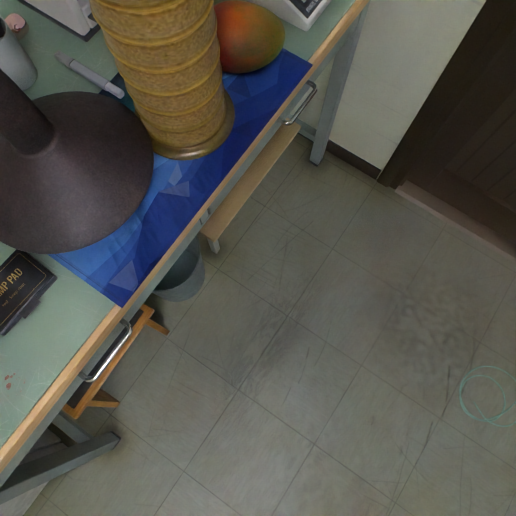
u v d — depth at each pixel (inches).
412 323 54.82
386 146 53.34
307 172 60.81
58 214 22.24
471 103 42.97
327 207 59.30
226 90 27.28
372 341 54.13
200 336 54.14
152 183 25.39
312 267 56.83
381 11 37.98
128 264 23.96
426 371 53.13
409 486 49.45
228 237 57.93
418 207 59.41
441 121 44.46
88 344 22.77
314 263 56.99
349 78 47.28
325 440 50.78
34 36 28.43
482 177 51.57
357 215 59.00
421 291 56.02
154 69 18.94
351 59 41.54
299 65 27.87
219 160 25.86
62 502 48.71
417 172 57.34
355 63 44.92
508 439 50.97
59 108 23.26
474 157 49.61
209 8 17.94
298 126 54.86
